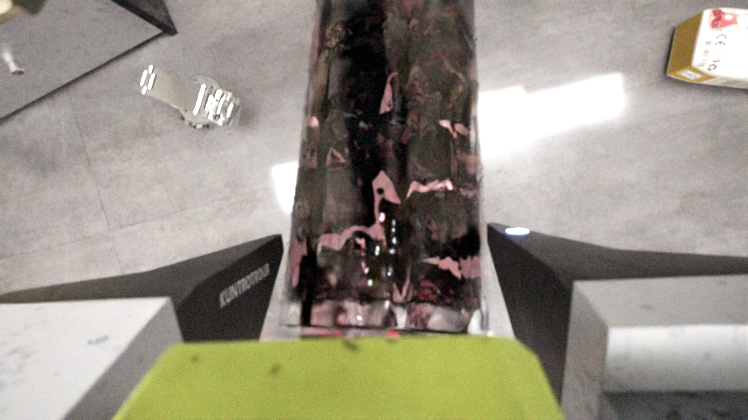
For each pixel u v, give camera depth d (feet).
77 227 1.281
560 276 0.223
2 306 0.227
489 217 1.160
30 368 0.177
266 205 1.219
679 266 0.222
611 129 1.113
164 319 0.215
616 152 1.116
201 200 1.237
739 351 0.170
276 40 1.182
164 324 0.215
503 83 1.131
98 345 0.188
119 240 1.271
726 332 0.167
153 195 1.250
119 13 1.039
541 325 0.255
